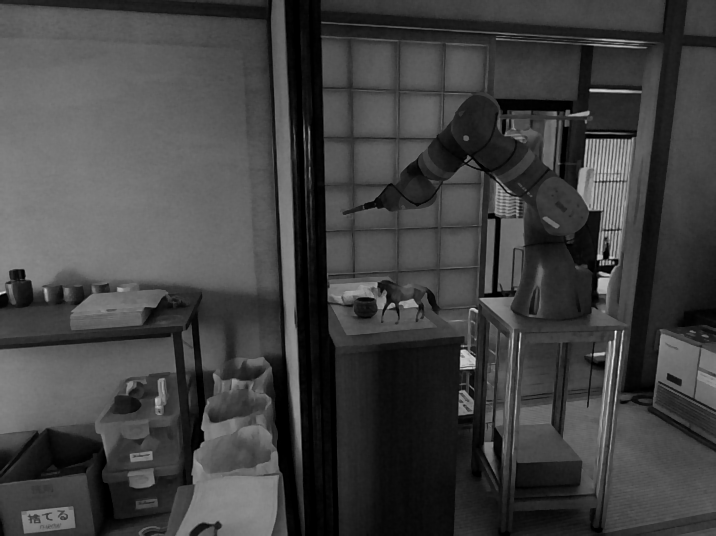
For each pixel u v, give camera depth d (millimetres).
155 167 1969
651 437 2257
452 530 1549
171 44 1891
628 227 2631
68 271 1976
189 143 1978
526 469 1661
